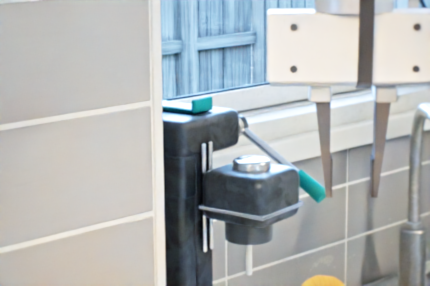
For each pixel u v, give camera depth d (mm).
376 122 909
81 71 990
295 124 1933
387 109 906
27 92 954
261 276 1920
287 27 889
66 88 981
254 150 1841
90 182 1013
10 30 934
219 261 1845
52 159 981
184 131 1413
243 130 1516
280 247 1944
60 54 972
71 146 993
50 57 965
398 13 882
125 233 1050
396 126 2095
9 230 960
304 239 1985
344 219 2054
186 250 1445
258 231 1424
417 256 2046
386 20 883
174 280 1455
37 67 957
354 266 2094
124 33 1017
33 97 959
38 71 959
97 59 1000
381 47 887
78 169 1002
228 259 1859
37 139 967
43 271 991
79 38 984
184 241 1440
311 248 2001
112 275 1046
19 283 974
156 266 1083
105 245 1035
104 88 1010
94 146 1011
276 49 893
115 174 1032
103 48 1003
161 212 1075
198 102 1458
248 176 1394
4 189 951
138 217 1060
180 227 1436
